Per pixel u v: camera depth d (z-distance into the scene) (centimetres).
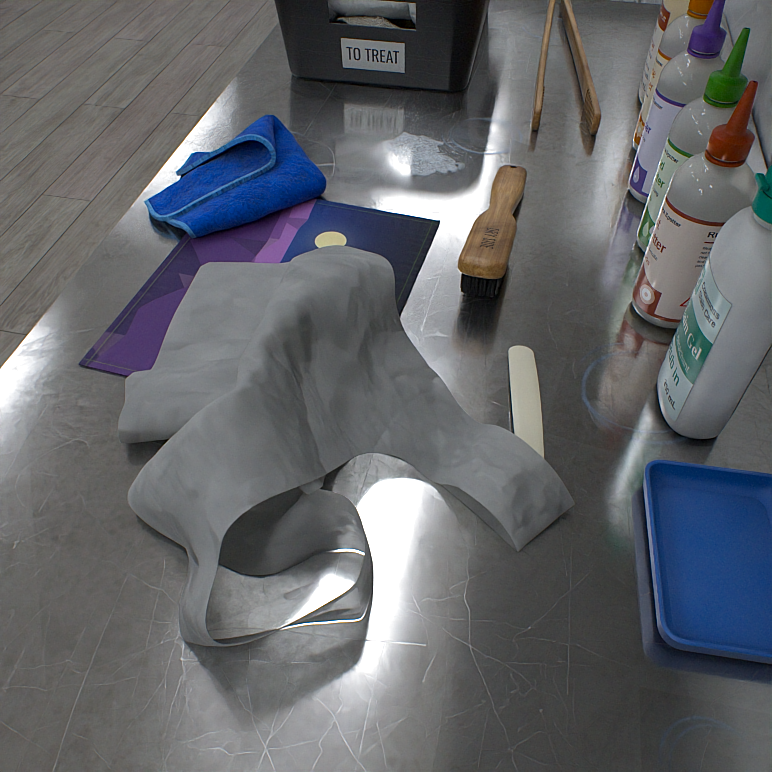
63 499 46.4
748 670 39.0
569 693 38.1
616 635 40.3
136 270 62.4
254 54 92.6
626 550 43.9
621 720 37.2
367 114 81.7
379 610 41.3
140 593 42.0
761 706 37.7
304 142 77.4
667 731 36.9
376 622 40.8
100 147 251.9
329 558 43.5
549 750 36.2
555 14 101.8
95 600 41.7
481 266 55.0
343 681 38.5
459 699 37.9
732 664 39.2
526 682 38.5
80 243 213.9
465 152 76.0
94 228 219.1
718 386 45.3
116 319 57.8
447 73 82.9
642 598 41.8
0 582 42.4
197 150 76.2
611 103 83.6
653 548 42.1
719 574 42.4
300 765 35.7
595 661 39.3
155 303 59.2
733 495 46.2
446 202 69.6
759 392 52.8
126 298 59.9
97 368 54.1
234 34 318.7
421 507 46.0
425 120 80.7
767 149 75.6
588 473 47.8
